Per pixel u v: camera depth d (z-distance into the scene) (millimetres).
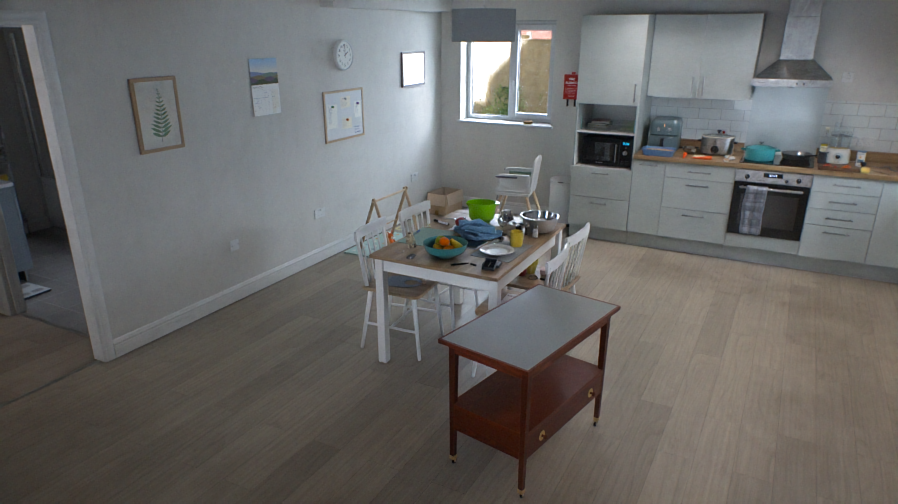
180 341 4499
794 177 5563
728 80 5836
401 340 4513
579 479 3134
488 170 7583
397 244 4120
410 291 4160
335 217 6150
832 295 5279
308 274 5710
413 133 7155
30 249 6336
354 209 6403
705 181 5929
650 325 4745
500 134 7372
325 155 5863
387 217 6961
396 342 4484
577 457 3293
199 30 4443
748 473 3182
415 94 7056
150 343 4471
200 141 4604
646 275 5695
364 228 4227
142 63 4106
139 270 4337
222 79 4686
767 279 5608
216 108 4681
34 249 6336
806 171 5509
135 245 4278
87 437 3456
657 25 5968
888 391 3901
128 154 4124
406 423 3572
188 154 4531
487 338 2980
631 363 4210
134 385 3951
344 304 5096
